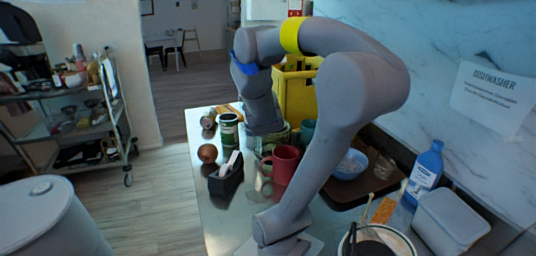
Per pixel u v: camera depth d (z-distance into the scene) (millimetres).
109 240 1407
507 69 443
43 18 1523
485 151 522
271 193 725
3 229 651
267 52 347
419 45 675
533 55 401
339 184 756
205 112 1061
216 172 725
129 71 2007
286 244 481
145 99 2190
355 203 689
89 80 1498
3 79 1370
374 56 202
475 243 525
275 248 489
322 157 283
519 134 440
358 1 888
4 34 1406
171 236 1516
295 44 273
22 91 1409
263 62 382
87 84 1488
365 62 190
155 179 2018
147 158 2281
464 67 545
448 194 569
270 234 439
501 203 490
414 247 539
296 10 2255
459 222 481
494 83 475
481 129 527
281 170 732
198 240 1510
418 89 717
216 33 6947
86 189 1812
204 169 814
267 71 413
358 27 928
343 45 237
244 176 790
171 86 4173
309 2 2305
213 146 818
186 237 1522
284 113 964
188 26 6545
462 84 561
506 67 445
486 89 497
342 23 234
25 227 658
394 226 607
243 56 371
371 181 768
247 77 405
